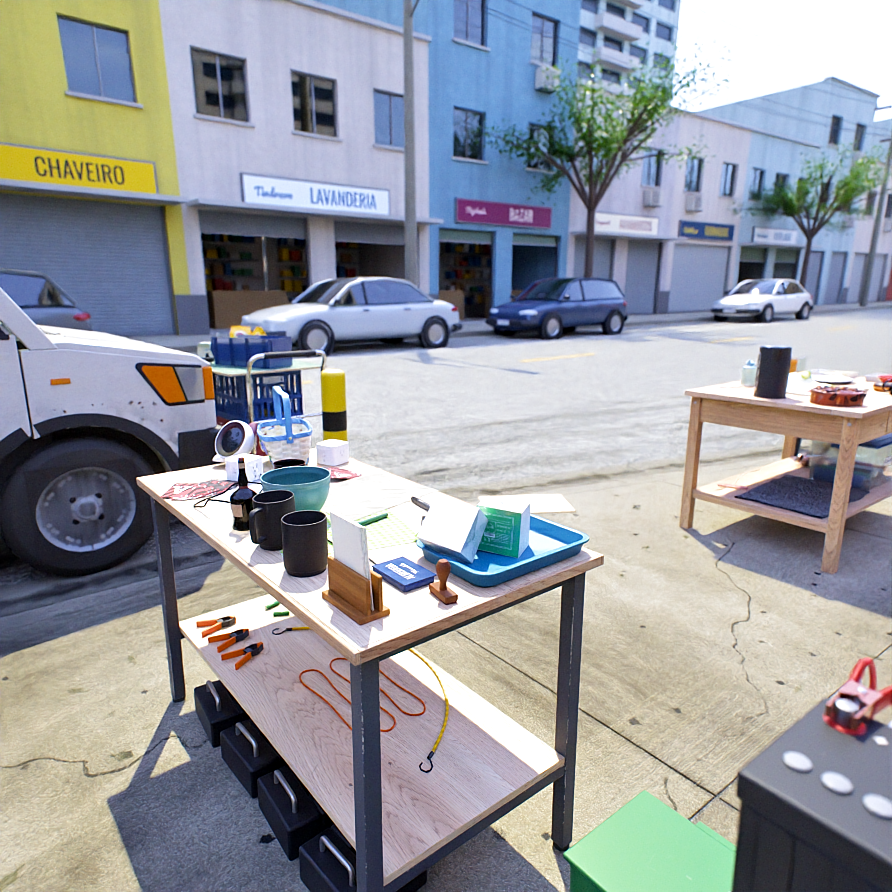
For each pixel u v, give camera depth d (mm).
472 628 2478
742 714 1999
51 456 2746
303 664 1801
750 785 535
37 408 2667
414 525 1516
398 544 1403
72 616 2585
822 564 2990
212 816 1619
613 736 1895
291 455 1973
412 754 1459
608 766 1779
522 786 1372
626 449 5194
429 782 1378
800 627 2506
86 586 2838
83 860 1508
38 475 2726
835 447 3476
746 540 3347
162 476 1907
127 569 3003
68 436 2863
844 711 593
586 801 1661
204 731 1918
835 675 2205
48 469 2743
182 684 2046
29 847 1545
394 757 1450
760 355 3103
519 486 4232
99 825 1600
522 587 1208
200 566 3030
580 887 1077
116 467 2902
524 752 1466
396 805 1319
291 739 1508
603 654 2309
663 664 2252
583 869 1063
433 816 1293
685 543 3303
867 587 2842
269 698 1655
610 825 1147
